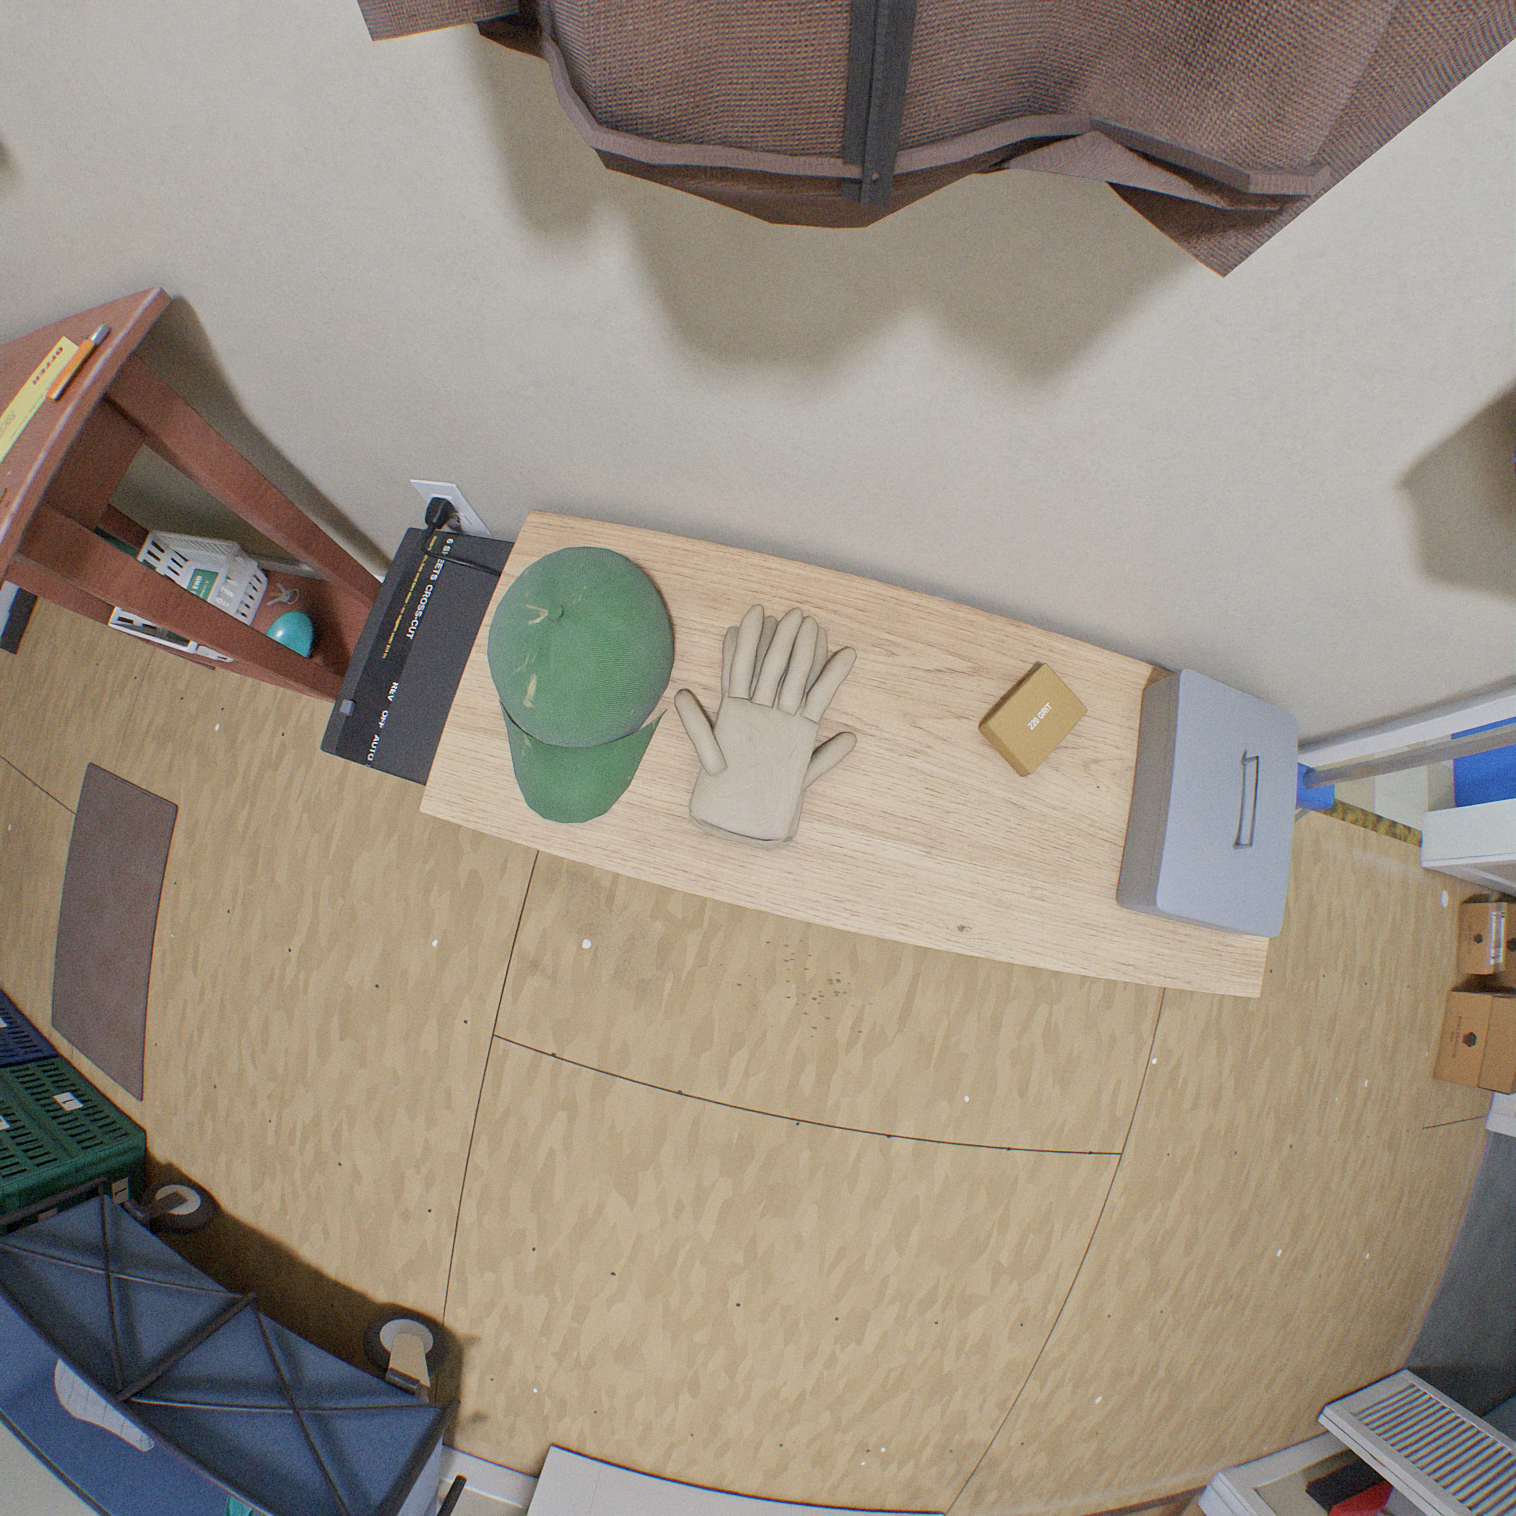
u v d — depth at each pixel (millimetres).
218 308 325
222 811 959
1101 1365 733
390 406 468
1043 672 543
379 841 959
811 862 527
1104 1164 848
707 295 310
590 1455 683
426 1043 885
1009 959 509
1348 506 282
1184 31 68
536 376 410
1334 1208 784
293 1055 864
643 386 406
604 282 310
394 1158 832
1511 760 818
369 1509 299
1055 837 534
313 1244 772
